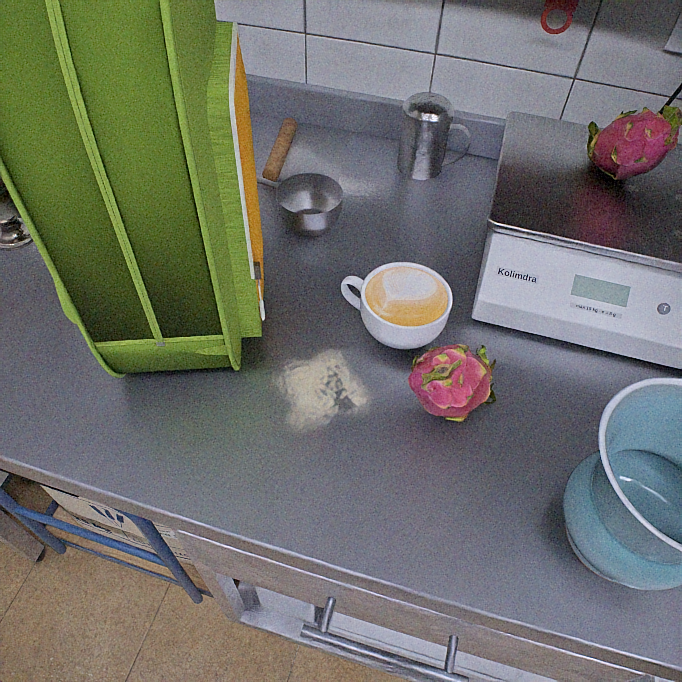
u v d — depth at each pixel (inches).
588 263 24.23
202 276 17.84
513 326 25.38
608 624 18.04
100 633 48.16
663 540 13.95
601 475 16.65
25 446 21.53
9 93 12.70
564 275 24.33
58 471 20.93
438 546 19.58
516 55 30.44
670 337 23.46
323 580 20.55
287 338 25.23
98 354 20.31
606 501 16.44
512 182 26.48
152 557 38.51
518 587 18.75
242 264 20.40
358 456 21.69
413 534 19.83
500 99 32.60
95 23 11.99
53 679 45.74
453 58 31.63
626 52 28.62
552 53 29.80
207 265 17.48
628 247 23.83
